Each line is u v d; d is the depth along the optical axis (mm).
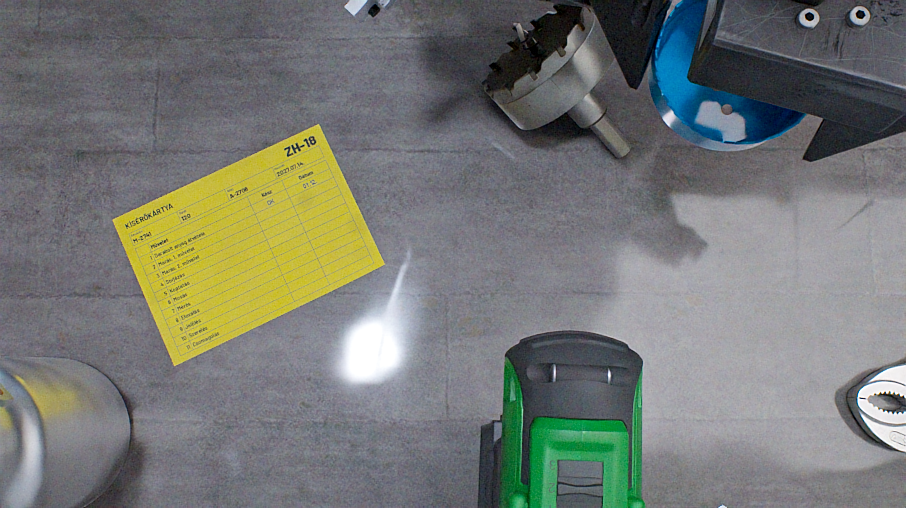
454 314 552
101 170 568
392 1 395
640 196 564
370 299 554
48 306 554
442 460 537
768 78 269
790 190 565
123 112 575
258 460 538
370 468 537
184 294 554
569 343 335
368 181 567
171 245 559
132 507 533
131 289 555
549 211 563
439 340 550
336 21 585
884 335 549
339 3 587
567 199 564
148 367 547
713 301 553
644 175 567
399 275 556
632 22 377
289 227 561
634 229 561
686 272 556
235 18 585
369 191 566
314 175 567
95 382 515
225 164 569
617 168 568
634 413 331
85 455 470
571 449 317
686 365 547
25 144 571
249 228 561
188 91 577
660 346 549
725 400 543
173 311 552
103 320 552
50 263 558
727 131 416
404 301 554
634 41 386
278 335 550
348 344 549
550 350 332
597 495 313
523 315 552
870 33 257
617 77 578
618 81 577
